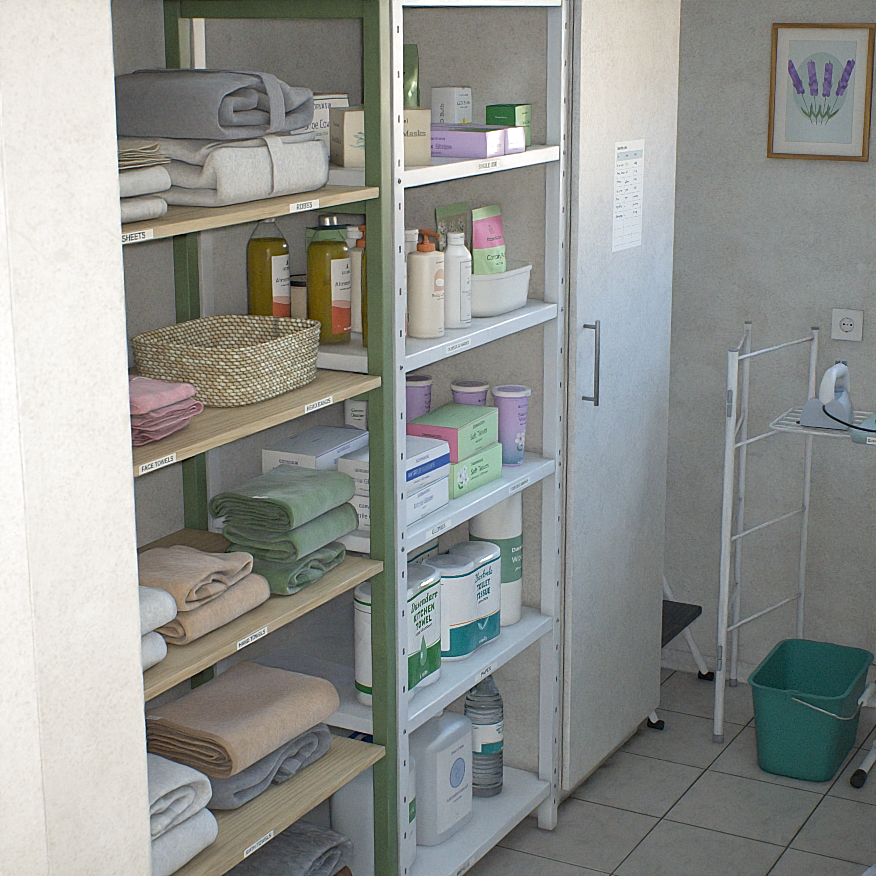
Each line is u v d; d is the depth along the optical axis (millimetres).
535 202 3630
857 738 4392
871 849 3810
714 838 3864
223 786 2886
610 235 3756
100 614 1343
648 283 3989
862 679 4263
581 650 3883
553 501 3716
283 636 3700
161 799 2673
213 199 2605
